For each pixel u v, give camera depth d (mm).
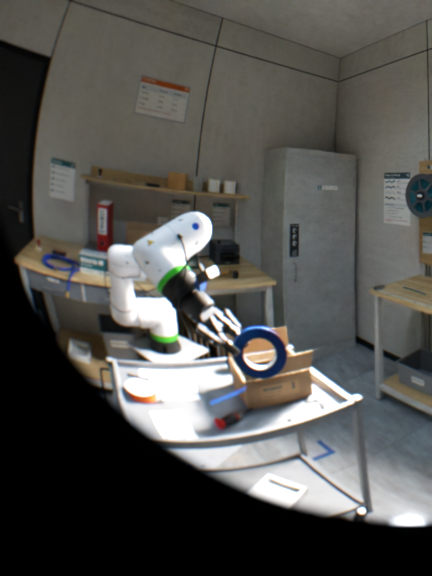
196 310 502
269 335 551
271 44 2885
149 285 1143
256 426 465
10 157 955
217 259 1820
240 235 2267
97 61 1666
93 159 1530
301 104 3013
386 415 1320
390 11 2555
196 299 521
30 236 931
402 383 1529
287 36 2960
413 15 2618
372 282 2425
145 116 1909
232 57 2561
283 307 1950
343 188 2635
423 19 2683
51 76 1350
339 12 2558
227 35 2556
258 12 2502
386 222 2477
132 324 751
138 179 1731
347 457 890
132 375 443
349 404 633
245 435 397
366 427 1184
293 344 1892
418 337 1903
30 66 1203
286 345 819
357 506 425
